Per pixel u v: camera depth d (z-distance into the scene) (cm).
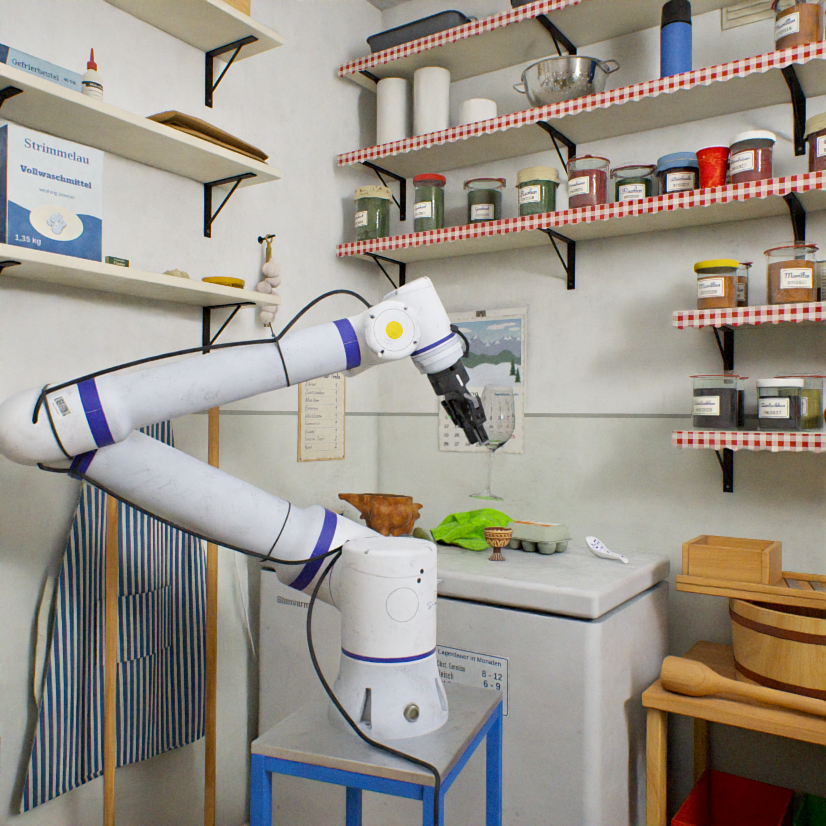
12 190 144.8
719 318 176.0
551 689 159.9
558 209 226.6
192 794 197.5
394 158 236.6
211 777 181.0
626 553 199.4
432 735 120.2
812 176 165.7
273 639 204.2
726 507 199.4
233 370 122.1
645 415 211.3
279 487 223.4
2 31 157.1
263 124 218.0
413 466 254.2
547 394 227.9
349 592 124.1
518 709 164.1
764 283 195.1
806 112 190.1
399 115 237.8
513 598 164.6
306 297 233.0
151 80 186.9
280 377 125.2
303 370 126.3
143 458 130.0
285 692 201.6
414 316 129.0
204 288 175.0
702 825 183.9
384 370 261.4
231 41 194.4
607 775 159.3
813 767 187.5
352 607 123.4
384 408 261.2
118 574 175.1
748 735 195.8
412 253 241.5
